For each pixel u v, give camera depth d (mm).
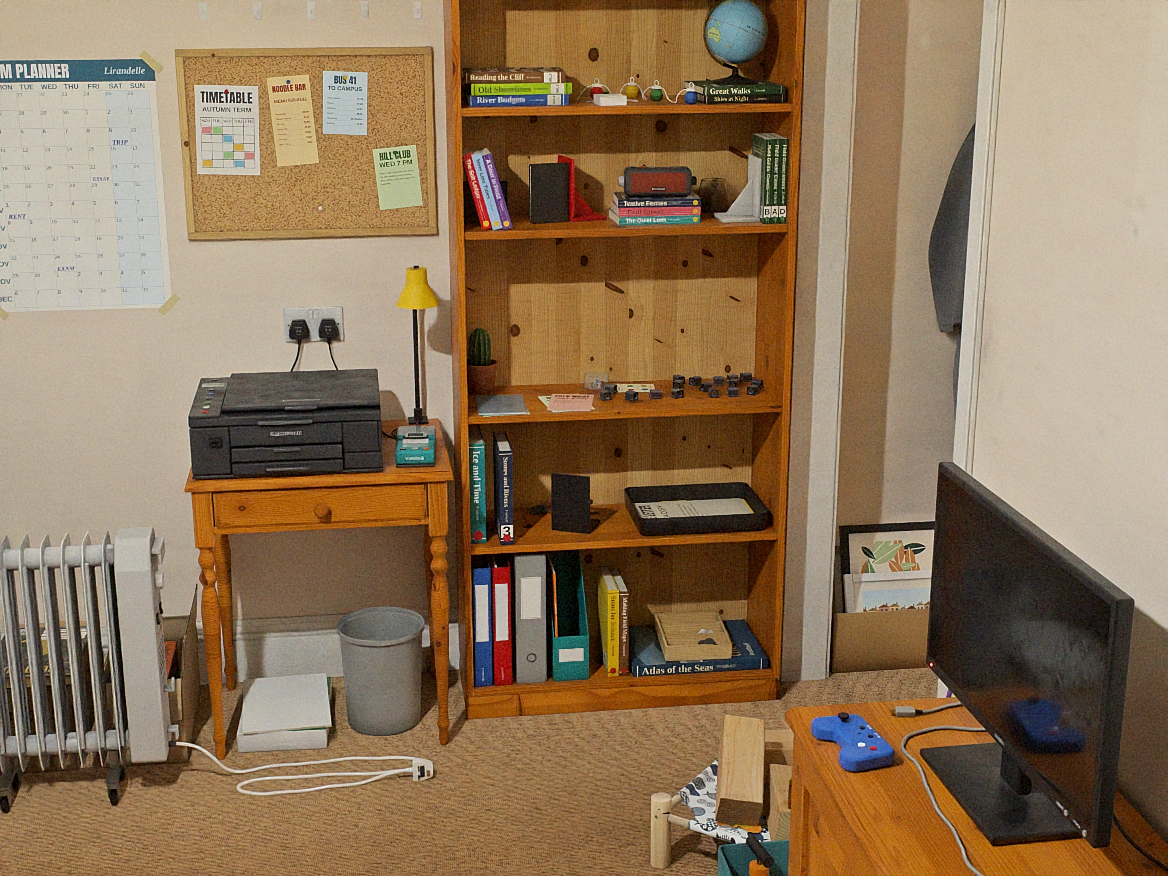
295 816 3595
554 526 4046
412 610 4284
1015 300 2638
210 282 3976
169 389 4036
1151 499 2210
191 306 3986
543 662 4054
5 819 3586
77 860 3423
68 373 3991
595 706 4082
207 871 3380
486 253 4019
